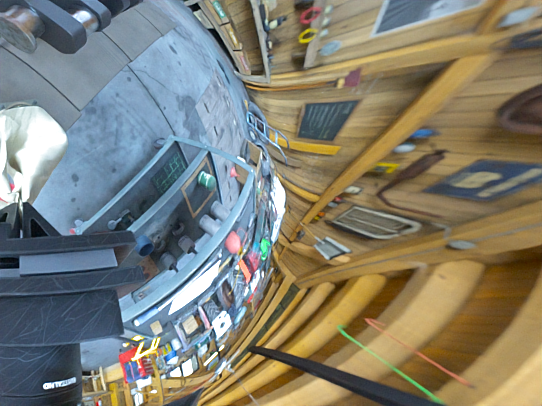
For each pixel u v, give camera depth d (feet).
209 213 2.355
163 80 2.522
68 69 0.754
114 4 0.297
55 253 0.231
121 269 0.197
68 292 0.189
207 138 2.972
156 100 2.789
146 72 2.513
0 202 0.453
